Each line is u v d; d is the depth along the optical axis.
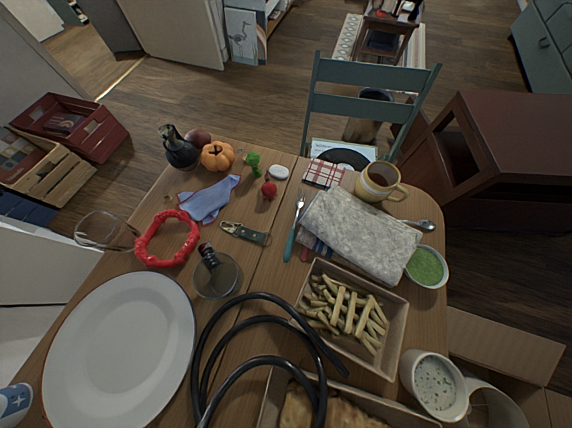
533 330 1.011
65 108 1.546
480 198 0.867
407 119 0.754
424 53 2.115
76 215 1.302
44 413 0.311
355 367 0.359
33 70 1.370
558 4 1.740
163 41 1.915
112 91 1.863
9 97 1.305
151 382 0.336
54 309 0.865
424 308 0.401
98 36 2.305
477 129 0.786
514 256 1.176
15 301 0.756
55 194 1.272
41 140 1.270
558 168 0.695
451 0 2.693
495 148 0.736
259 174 0.510
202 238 0.465
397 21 1.619
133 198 1.357
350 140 1.509
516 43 2.080
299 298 0.404
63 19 2.405
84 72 1.996
